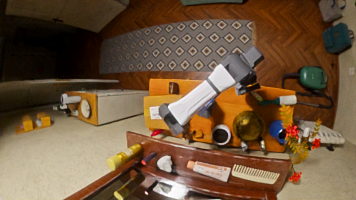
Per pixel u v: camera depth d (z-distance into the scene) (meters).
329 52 0.864
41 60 2.651
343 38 0.527
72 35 2.585
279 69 1.222
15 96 0.687
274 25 1.146
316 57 0.993
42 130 0.644
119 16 1.924
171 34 1.620
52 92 1.221
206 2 1.310
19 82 0.603
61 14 1.172
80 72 2.546
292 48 1.121
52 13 1.029
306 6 0.883
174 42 1.622
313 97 1.086
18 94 0.709
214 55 1.470
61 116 1.072
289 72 1.178
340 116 0.835
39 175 0.270
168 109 0.348
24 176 0.213
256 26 1.235
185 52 1.590
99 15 1.724
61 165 0.388
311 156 0.554
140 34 1.793
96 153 0.564
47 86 0.997
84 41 2.407
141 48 1.814
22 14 0.559
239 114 0.618
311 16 0.892
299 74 1.020
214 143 0.776
